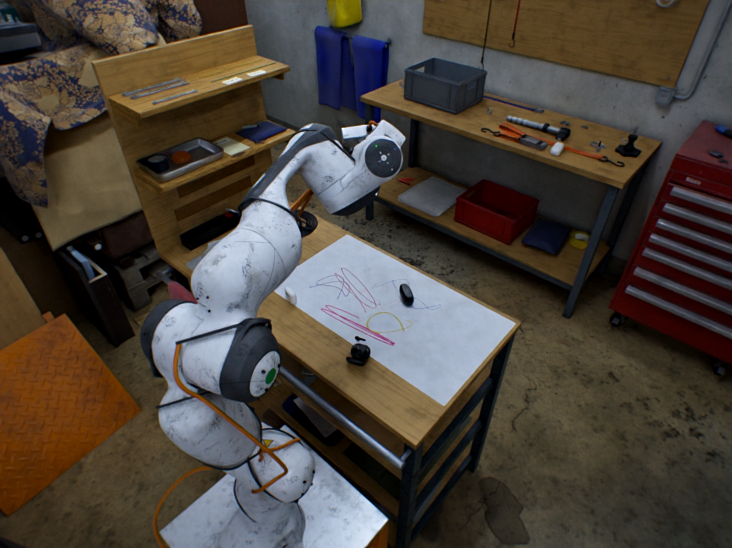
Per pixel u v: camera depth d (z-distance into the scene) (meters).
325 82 3.486
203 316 0.683
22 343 1.911
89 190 2.106
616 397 2.224
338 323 1.413
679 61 2.143
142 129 1.426
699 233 1.993
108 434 2.043
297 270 1.596
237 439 0.758
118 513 1.806
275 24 3.714
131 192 2.265
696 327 2.206
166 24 2.272
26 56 1.959
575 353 2.423
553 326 2.565
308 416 1.717
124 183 2.222
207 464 0.781
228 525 1.077
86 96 1.953
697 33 2.065
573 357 2.404
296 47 3.687
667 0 2.029
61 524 1.775
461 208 2.847
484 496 1.869
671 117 2.281
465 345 1.353
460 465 1.842
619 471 1.951
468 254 3.034
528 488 1.894
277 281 0.727
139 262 2.498
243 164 1.767
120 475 1.919
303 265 1.616
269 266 0.703
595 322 2.590
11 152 1.749
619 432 2.086
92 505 1.828
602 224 2.216
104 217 2.206
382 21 3.069
